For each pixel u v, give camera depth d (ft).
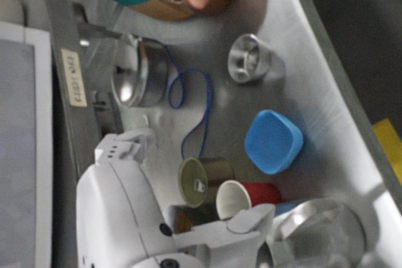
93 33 3.411
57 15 1.638
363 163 1.588
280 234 1.322
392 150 3.462
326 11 4.027
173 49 2.909
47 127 1.425
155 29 3.151
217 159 2.341
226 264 0.608
